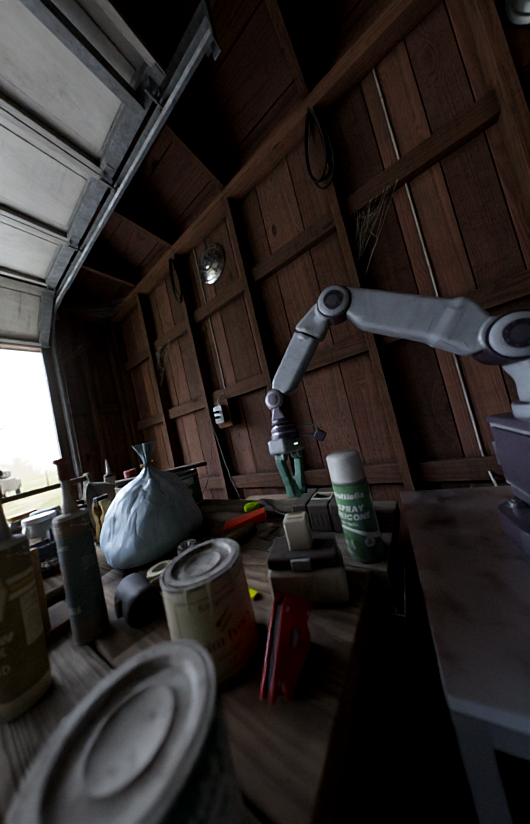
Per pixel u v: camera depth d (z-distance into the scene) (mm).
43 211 1249
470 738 214
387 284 1085
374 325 434
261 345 1409
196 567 309
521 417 368
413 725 680
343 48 1082
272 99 1245
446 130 889
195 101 1243
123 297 2424
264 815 171
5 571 295
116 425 2407
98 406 2269
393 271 1067
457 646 258
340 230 1096
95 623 379
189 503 689
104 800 116
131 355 2479
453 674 234
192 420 1991
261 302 1487
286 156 1306
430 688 754
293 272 1346
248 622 291
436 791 561
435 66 925
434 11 912
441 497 599
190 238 1691
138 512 580
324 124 1179
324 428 1323
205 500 1044
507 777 437
